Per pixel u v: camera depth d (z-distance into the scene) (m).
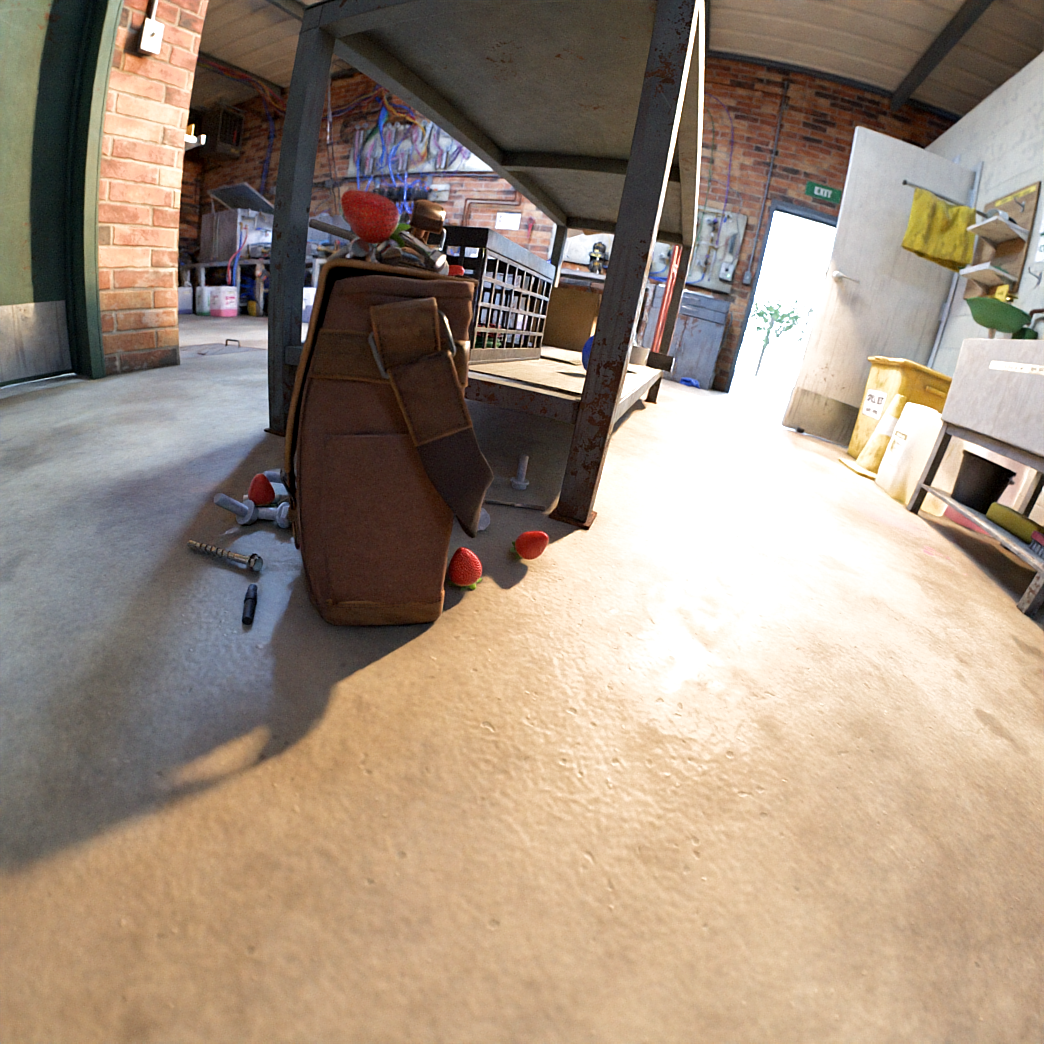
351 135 4.262
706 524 0.766
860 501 1.201
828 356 2.255
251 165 4.916
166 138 0.966
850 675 0.425
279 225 0.646
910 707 0.380
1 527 0.371
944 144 1.750
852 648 0.474
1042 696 0.402
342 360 0.275
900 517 1.143
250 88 4.138
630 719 0.343
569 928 0.191
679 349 3.857
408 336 0.270
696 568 0.605
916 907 0.186
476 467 0.328
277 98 4.215
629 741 0.322
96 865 0.150
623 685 0.379
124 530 0.436
